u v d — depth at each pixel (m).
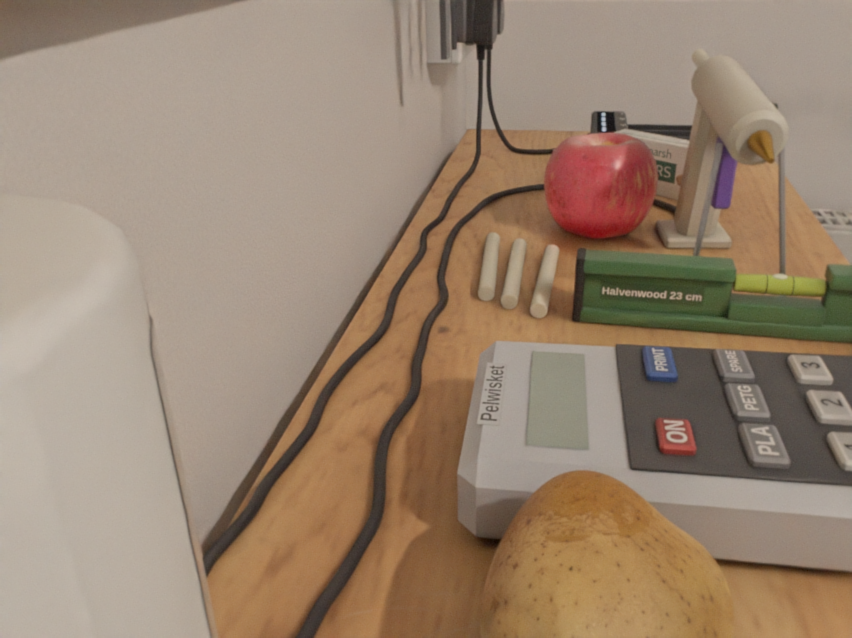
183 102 0.302
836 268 0.443
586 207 0.578
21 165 0.217
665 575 0.224
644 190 0.576
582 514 0.238
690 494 0.286
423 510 0.333
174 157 0.298
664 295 0.467
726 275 0.448
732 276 0.448
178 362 0.311
